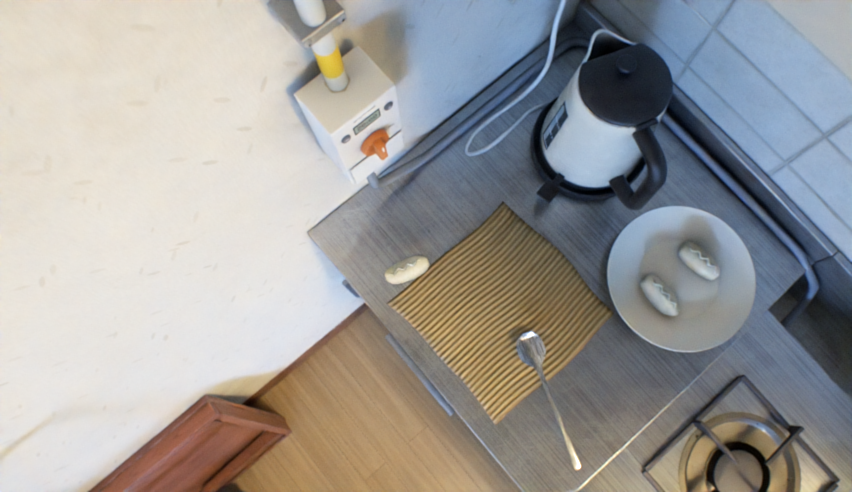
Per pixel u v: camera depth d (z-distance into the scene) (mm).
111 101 458
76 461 1064
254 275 957
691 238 936
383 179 905
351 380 1740
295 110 654
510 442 883
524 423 888
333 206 955
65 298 627
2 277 526
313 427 1714
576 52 1018
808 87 735
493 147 984
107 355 811
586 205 959
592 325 915
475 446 1693
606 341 912
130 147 516
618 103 757
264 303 1102
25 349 647
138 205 591
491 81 1003
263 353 1382
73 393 828
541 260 938
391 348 1758
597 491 889
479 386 898
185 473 1505
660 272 928
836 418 902
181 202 642
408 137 943
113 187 542
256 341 1264
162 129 527
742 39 773
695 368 900
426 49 752
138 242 645
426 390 1729
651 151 759
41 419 819
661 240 938
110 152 502
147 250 671
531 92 1004
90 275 628
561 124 848
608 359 906
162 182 589
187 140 565
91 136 472
